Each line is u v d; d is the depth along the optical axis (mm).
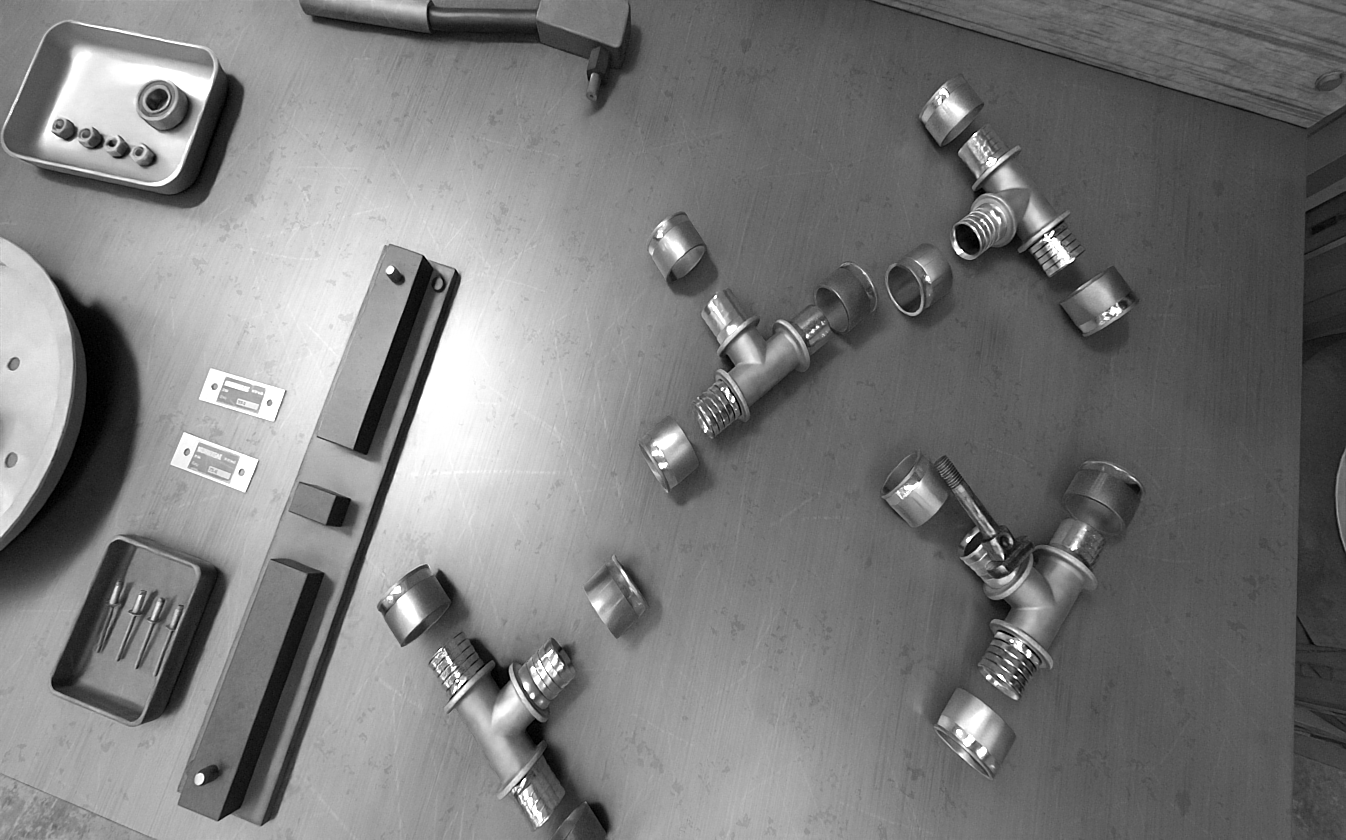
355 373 384
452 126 454
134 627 374
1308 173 622
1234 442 405
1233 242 437
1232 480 400
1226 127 457
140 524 390
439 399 409
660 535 390
